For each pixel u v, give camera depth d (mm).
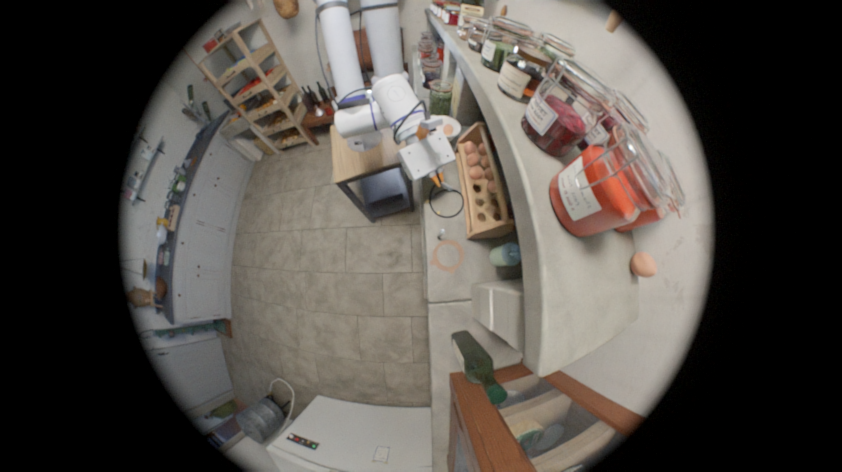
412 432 715
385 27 294
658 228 111
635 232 164
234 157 1395
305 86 1249
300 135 1669
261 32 465
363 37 717
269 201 1602
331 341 1238
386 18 264
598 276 154
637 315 127
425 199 582
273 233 1500
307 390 1073
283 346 1197
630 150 58
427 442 609
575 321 142
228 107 1027
